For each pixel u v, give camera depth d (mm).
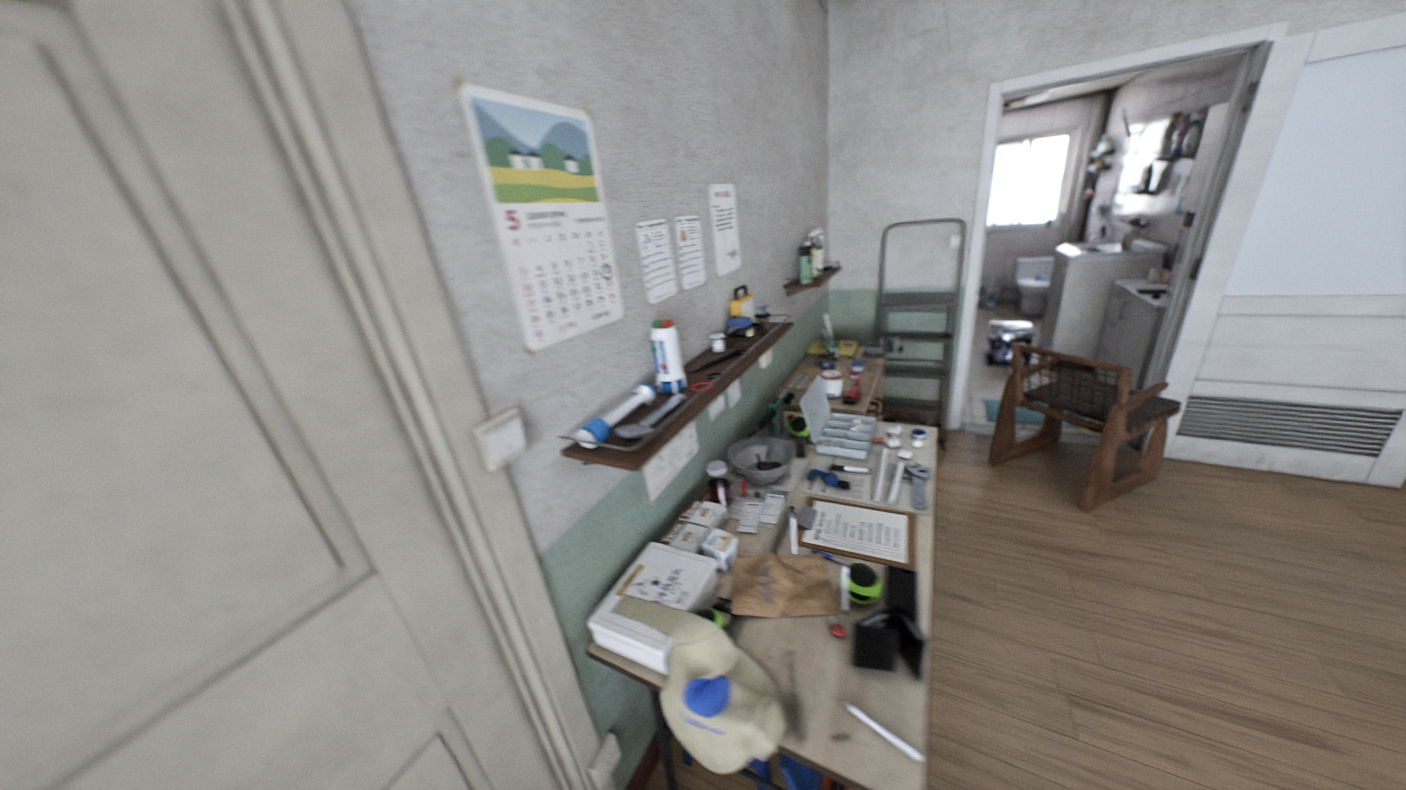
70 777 448
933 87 2364
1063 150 5132
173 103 468
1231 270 2062
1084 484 2357
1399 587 1628
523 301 794
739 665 898
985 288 5765
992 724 1374
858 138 2616
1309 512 2002
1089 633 1604
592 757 1068
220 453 522
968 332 2743
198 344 499
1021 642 1603
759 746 774
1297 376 2095
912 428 1702
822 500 1358
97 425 443
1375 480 2089
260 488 556
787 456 1542
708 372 1245
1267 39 1805
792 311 2306
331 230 575
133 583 472
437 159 641
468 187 686
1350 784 1152
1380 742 1224
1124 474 2232
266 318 547
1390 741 1223
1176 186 3164
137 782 484
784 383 2229
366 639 678
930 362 2880
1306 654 1454
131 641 474
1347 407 2050
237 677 550
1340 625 1527
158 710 498
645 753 1311
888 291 2876
